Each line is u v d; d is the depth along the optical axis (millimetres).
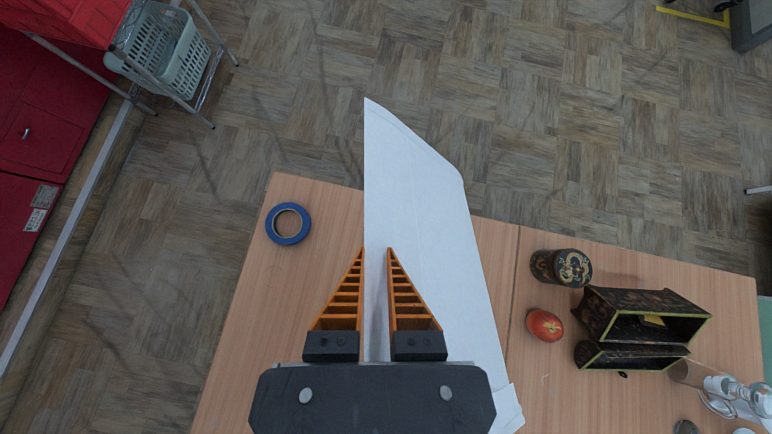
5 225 1108
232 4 1679
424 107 1635
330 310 149
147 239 1367
